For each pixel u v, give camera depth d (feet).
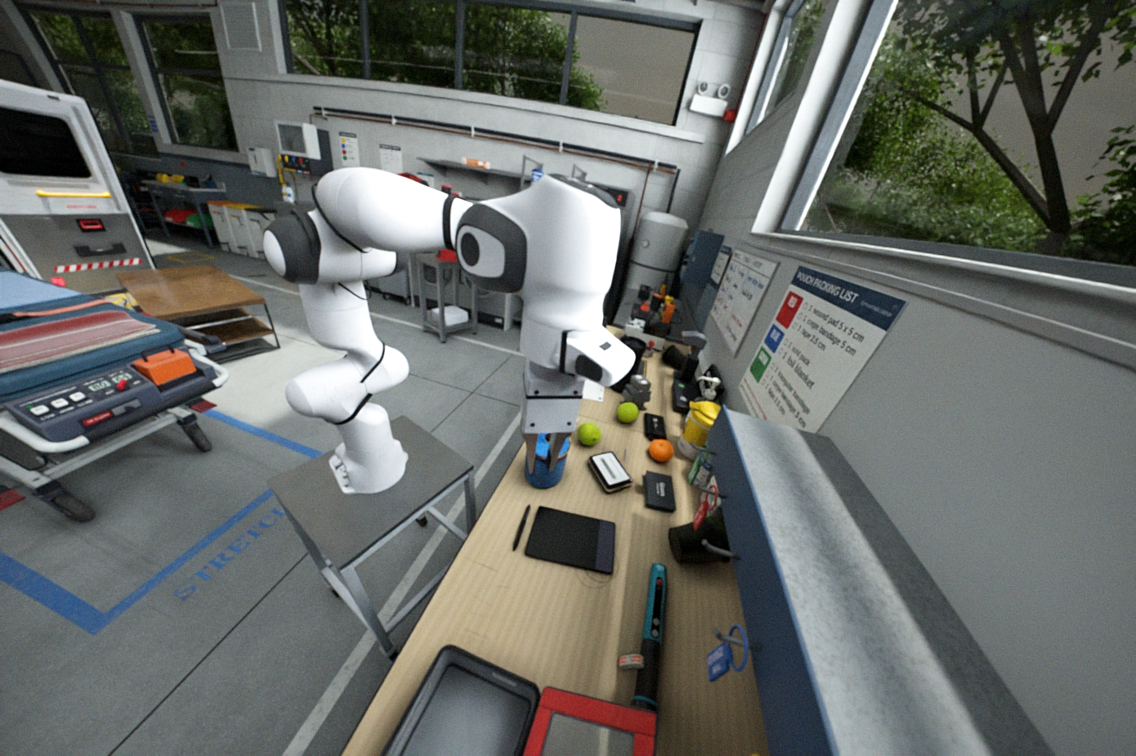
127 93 45.025
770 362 2.600
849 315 1.764
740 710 1.352
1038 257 1.187
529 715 1.123
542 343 0.986
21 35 11.107
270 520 4.042
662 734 1.239
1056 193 12.047
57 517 3.304
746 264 3.842
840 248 2.203
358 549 2.179
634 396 3.264
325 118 10.593
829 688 0.661
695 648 1.557
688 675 1.447
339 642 3.134
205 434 4.937
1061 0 12.739
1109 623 0.575
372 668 3.020
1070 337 0.762
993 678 0.715
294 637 3.064
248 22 9.465
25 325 2.767
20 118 13.226
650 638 1.482
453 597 1.553
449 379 7.932
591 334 1.016
